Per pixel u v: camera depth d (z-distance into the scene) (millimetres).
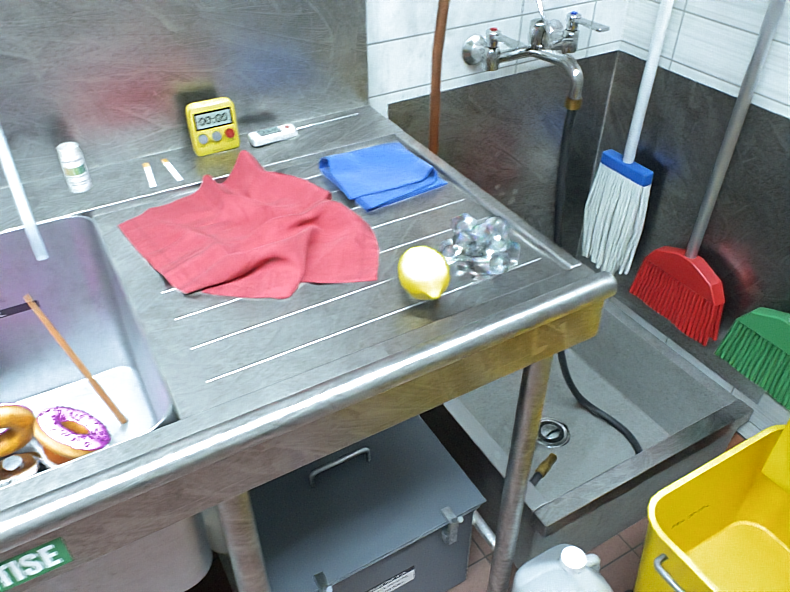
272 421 666
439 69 1212
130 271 892
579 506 1348
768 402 1524
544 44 1336
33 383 1091
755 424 1575
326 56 1186
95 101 1037
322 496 1301
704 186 1486
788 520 1438
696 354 1659
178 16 1030
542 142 1614
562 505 1349
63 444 943
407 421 1446
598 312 878
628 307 1816
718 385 1608
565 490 1627
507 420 1797
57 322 1056
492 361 817
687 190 1528
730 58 1344
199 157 1117
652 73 1453
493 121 1500
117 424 1059
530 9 1388
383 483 1324
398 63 1301
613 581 1492
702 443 1496
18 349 1047
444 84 1382
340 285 868
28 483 620
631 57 1549
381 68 1289
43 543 613
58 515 589
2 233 944
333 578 1172
